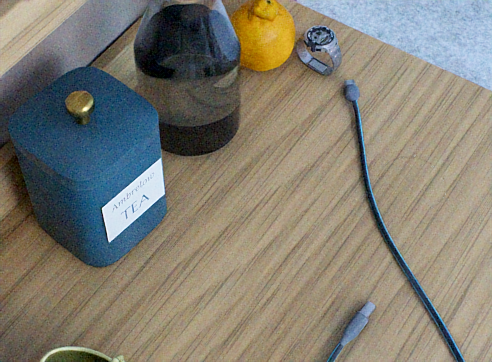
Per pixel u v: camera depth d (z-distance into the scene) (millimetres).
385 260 783
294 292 763
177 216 808
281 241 793
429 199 822
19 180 795
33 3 395
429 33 2221
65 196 700
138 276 771
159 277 771
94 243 744
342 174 838
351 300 759
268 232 799
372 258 784
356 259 783
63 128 700
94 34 823
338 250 788
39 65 773
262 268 777
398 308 755
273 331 742
